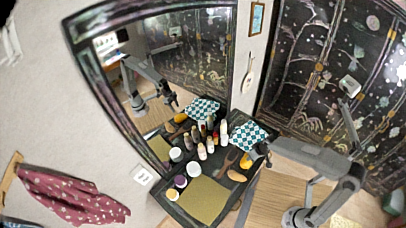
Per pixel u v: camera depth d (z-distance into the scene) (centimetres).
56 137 21.0
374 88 64.1
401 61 34.0
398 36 26.4
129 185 55.8
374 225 79.9
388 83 51.9
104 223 41.3
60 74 17.2
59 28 11.3
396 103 51.8
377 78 58.2
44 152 17.6
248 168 82.4
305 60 95.4
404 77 37.1
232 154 85.8
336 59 76.7
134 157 52.4
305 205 60.7
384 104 62.0
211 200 69.3
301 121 135.9
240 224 103.2
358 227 86.8
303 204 68.4
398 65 37.9
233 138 94.7
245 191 131.2
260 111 166.6
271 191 75.6
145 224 85.3
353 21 49.1
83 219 26.4
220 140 90.1
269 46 118.4
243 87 108.3
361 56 60.2
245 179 73.7
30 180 11.3
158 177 74.5
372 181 99.8
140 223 78.3
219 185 74.9
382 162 81.7
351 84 42.6
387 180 80.7
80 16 12.6
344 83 45.1
